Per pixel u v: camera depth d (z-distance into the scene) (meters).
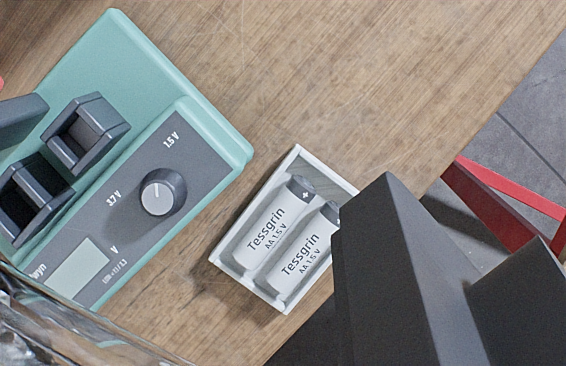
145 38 0.290
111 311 0.332
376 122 0.308
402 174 0.313
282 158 0.312
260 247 0.304
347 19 0.298
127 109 0.291
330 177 0.305
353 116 0.307
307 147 0.311
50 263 0.280
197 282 0.327
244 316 0.331
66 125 0.269
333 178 0.305
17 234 0.274
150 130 0.267
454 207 1.240
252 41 0.301
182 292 0.329
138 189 0.272
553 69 1.175
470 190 0.729
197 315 0.331
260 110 0.308
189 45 0.302
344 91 0.305
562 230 0.482
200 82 0.306
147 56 0.285
